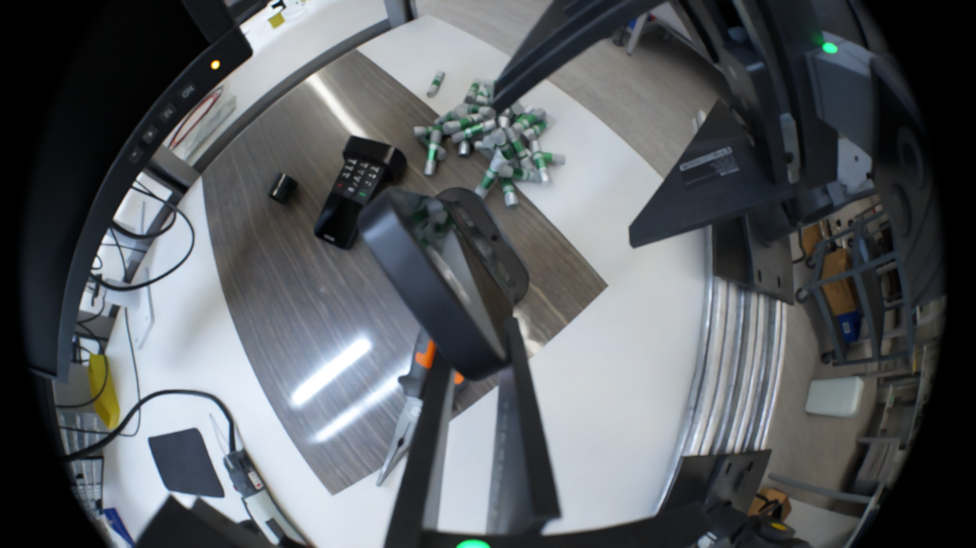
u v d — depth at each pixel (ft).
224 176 1.137
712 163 0.311
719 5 0.165
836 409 1.811
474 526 0.729
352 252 0.987
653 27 4.311
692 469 0.639
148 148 0.261
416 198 0.276
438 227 0.287
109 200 0.223
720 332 0.779
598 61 4.898
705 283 0.926
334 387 0.862
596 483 0.758
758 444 0.638
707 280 0.910
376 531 0.717
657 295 0.923
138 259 1.131
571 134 1.108
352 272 0.967
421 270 0.209
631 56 5.011
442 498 0.764
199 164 1.262
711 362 0.760
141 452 0.667
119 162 0.207
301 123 1.185
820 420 2.573
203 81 0.276
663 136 4.326
